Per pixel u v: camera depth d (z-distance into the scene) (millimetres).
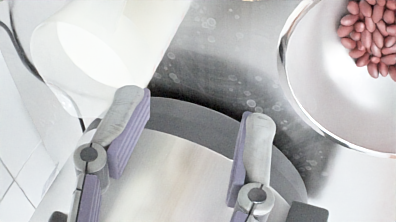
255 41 356
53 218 299
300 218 405
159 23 291
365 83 322
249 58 373
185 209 347
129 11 269
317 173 463
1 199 596
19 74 537
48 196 391
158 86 447
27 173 655
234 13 341
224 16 347
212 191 365
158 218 337
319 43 303
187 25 369
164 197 350
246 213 129
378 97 321
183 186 360
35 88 548
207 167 377
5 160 588
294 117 408
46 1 408
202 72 407
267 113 418
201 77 413
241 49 368
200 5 347
